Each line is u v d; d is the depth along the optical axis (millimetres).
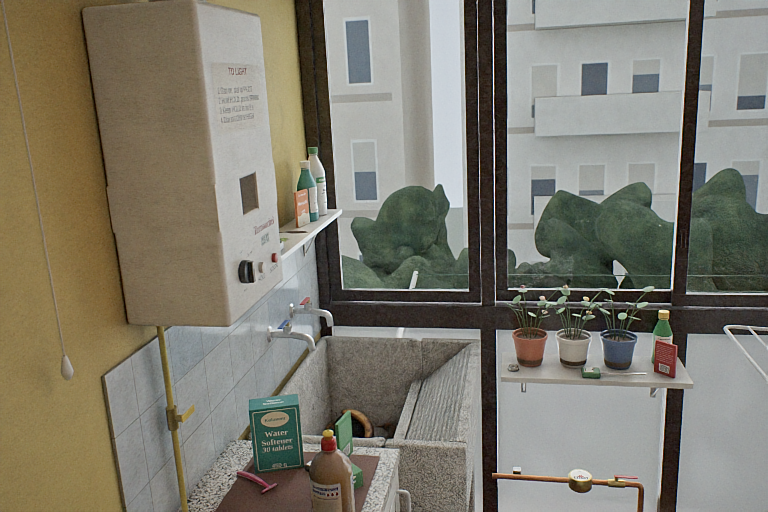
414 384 2532
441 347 2518
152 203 1263
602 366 2367
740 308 2360
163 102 1209
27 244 1071
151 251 1289
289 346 2292
